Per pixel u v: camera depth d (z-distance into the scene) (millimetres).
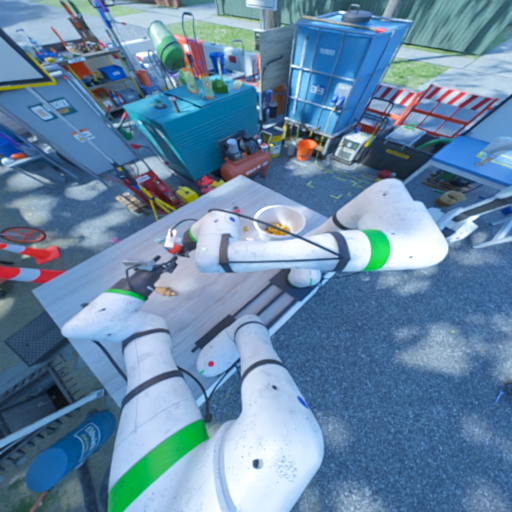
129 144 1612
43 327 1458
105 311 340
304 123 2300
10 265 1832
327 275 907
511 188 1169
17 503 1061
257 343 385
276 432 174
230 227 358
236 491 153
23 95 1069
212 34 5948
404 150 2124
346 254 266
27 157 2011
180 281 894
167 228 1056
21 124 1130
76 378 1357
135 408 248
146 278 446
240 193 1194
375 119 2213
